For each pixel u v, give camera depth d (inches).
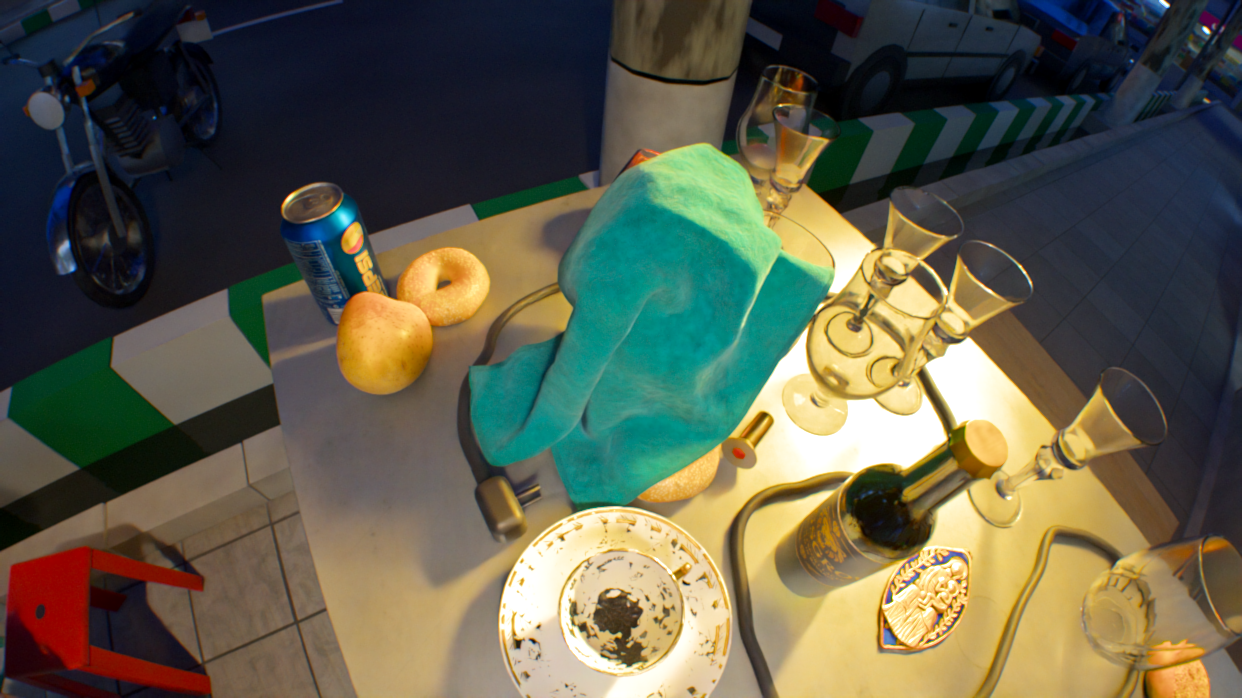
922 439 16.67
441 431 14.44
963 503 15.33
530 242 19.71
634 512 12.91
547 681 10.56
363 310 13.68
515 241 19.63
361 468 13.34
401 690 10.21
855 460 15.82
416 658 10.72
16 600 23.63
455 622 11.41
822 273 12.95
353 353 13.13
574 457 14.38
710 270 12.51
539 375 15.74
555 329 17.30
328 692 39.81
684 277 12.53
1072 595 13.63
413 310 14.74
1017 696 11.61
